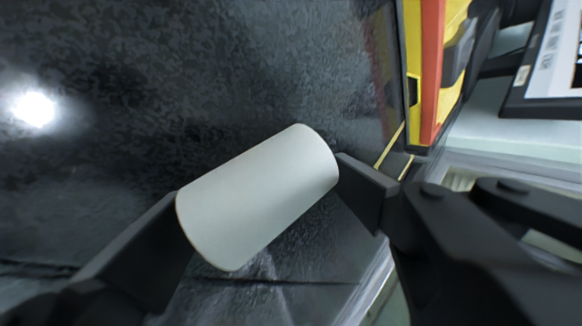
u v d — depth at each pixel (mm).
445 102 166
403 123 176
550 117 185
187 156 60
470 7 204
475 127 338
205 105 59
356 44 95
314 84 86
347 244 188
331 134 107
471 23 126
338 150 118
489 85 373
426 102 139
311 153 52
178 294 76
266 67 68
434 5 89
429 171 357
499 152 313
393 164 197
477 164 352
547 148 246
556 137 239
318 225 134
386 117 147
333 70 90
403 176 241
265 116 75
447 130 344
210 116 61
